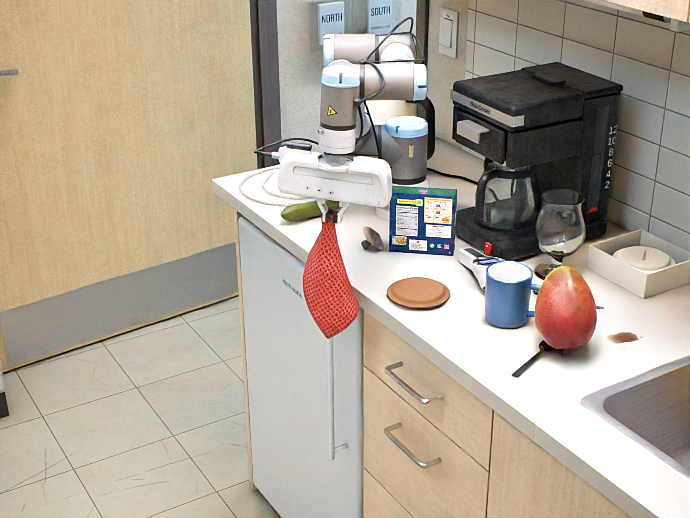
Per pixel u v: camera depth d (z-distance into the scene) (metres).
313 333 2.232
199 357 3.470
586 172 2.024
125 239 3.472
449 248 2.049
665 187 2.039
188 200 3.565
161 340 3.573
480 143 1.982
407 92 1.790
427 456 1.904
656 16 1.690
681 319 1.821
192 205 3.582
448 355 1.720
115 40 3.195
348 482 2.259
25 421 3.146
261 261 2.385
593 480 1.454
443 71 2.603
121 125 3.311
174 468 2.934
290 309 2.308
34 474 2.915
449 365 1.714
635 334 1.776
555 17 2.194
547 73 2.056
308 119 3.843
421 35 2.628
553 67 2.094
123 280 3.524
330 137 1.738
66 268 3.379
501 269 1.824
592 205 2.068
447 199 2.004
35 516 2.754
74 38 3.115
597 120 1.983
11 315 3.321
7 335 3.338
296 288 2.253
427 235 2.046
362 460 2.197
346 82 1.697
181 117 3.431
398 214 2.037
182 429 3.102
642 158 2.074
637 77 2.034
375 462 2.097
